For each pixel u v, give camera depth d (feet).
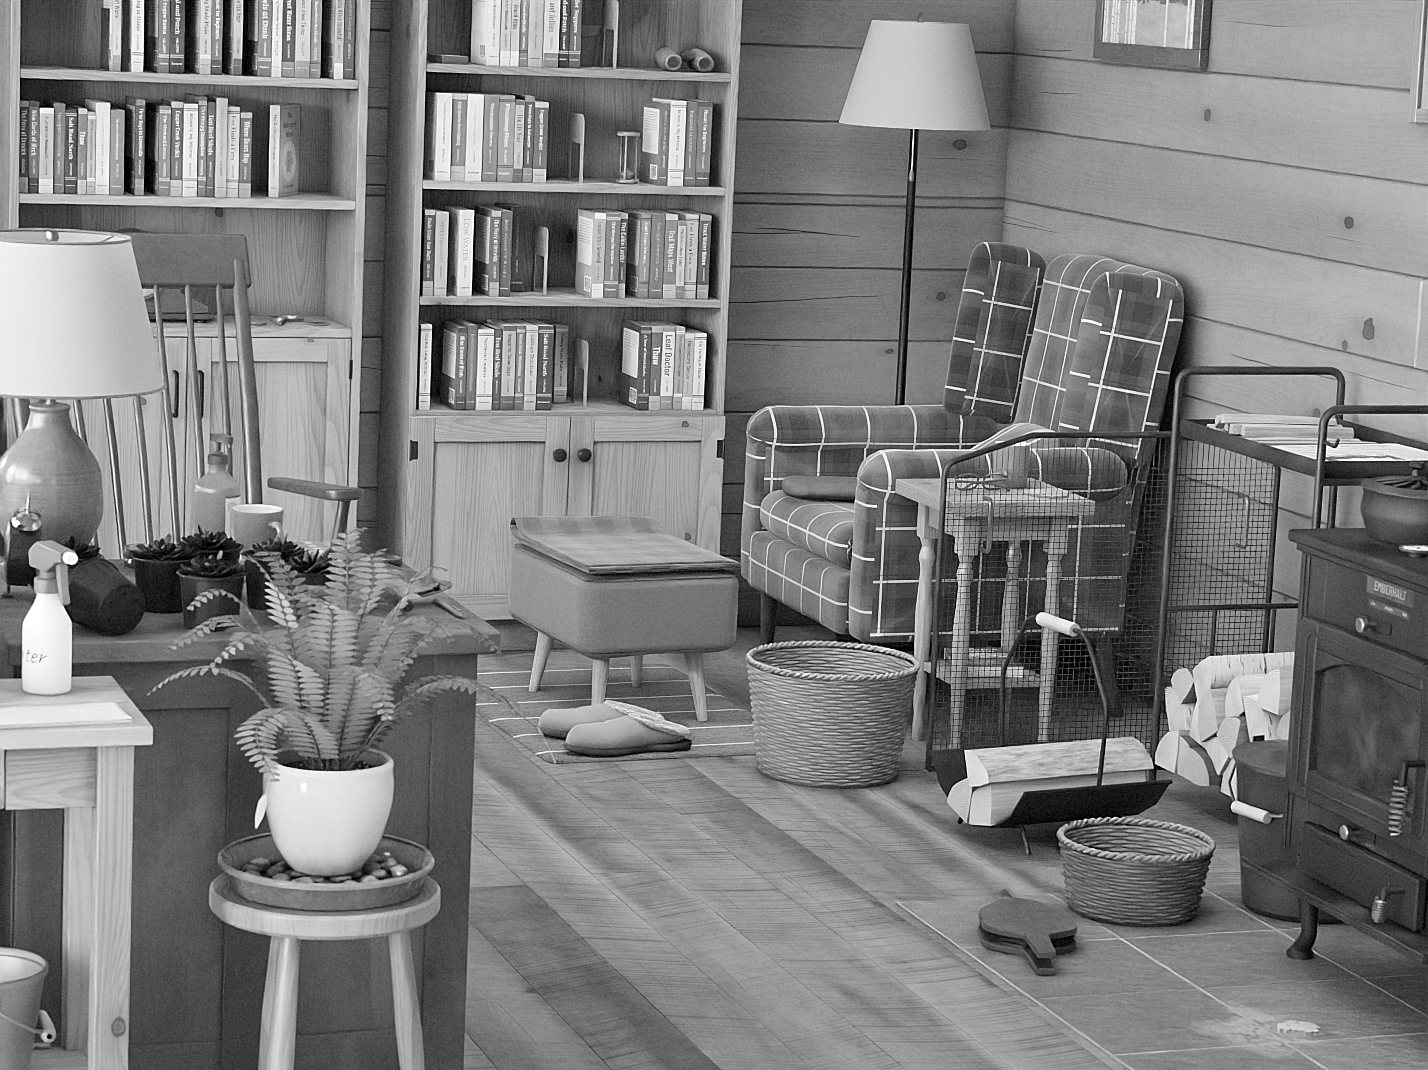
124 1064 14.372
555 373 27.436
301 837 14.804
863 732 23.195
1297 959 19.615
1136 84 26.676
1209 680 22.704
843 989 18.690
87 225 26.382
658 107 27.046
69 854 14.900
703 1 27.676
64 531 16.762
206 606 15.722
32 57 26.029
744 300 28.409
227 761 15.794
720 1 27.290
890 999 18.547
